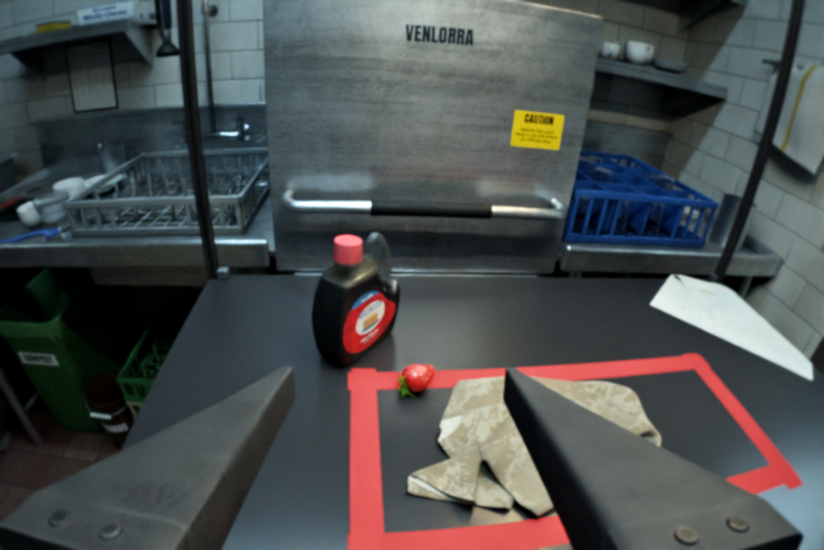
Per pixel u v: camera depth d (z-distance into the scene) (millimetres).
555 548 371
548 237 970
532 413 118
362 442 484
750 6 1035
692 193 1153
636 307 765
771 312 1090
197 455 91
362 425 507
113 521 65
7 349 1557
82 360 1321
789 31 586
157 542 62
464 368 605
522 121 829
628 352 645
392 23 721
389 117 813
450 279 822
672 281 862
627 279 860
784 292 1040
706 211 1364
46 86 1316
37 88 1314
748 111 1137
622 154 1604
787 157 1002
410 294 769
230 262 937
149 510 69
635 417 493
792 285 1009
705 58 1301
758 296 1146
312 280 794
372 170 867
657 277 1701
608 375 597
